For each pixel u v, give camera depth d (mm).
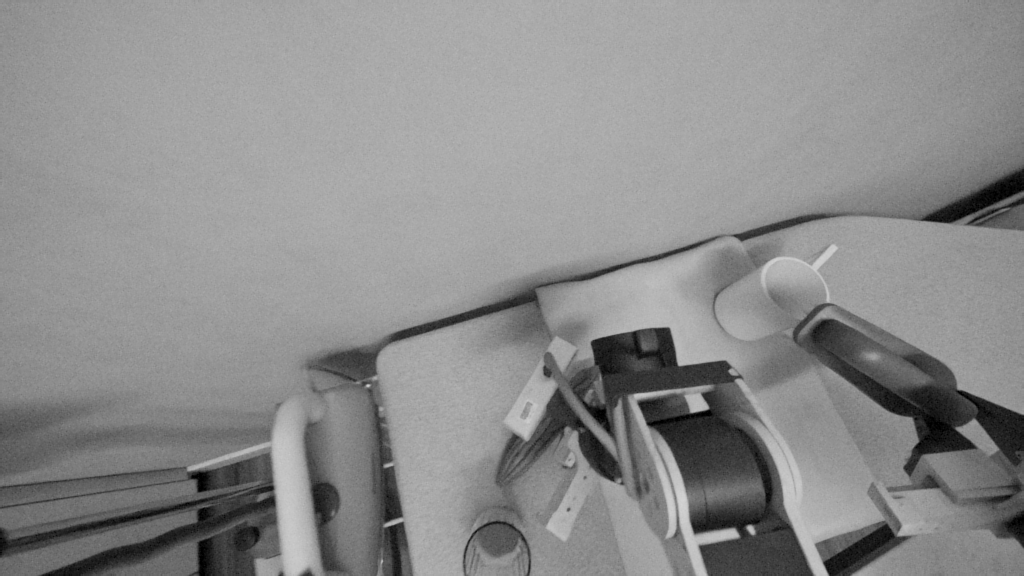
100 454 722
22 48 147
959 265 580
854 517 460
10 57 148
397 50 191
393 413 499
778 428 496
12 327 299
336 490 414
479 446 486
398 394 507
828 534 459
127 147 195
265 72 182
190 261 291
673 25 226
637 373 230
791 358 528
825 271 575
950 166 661
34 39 146
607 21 211
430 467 477
